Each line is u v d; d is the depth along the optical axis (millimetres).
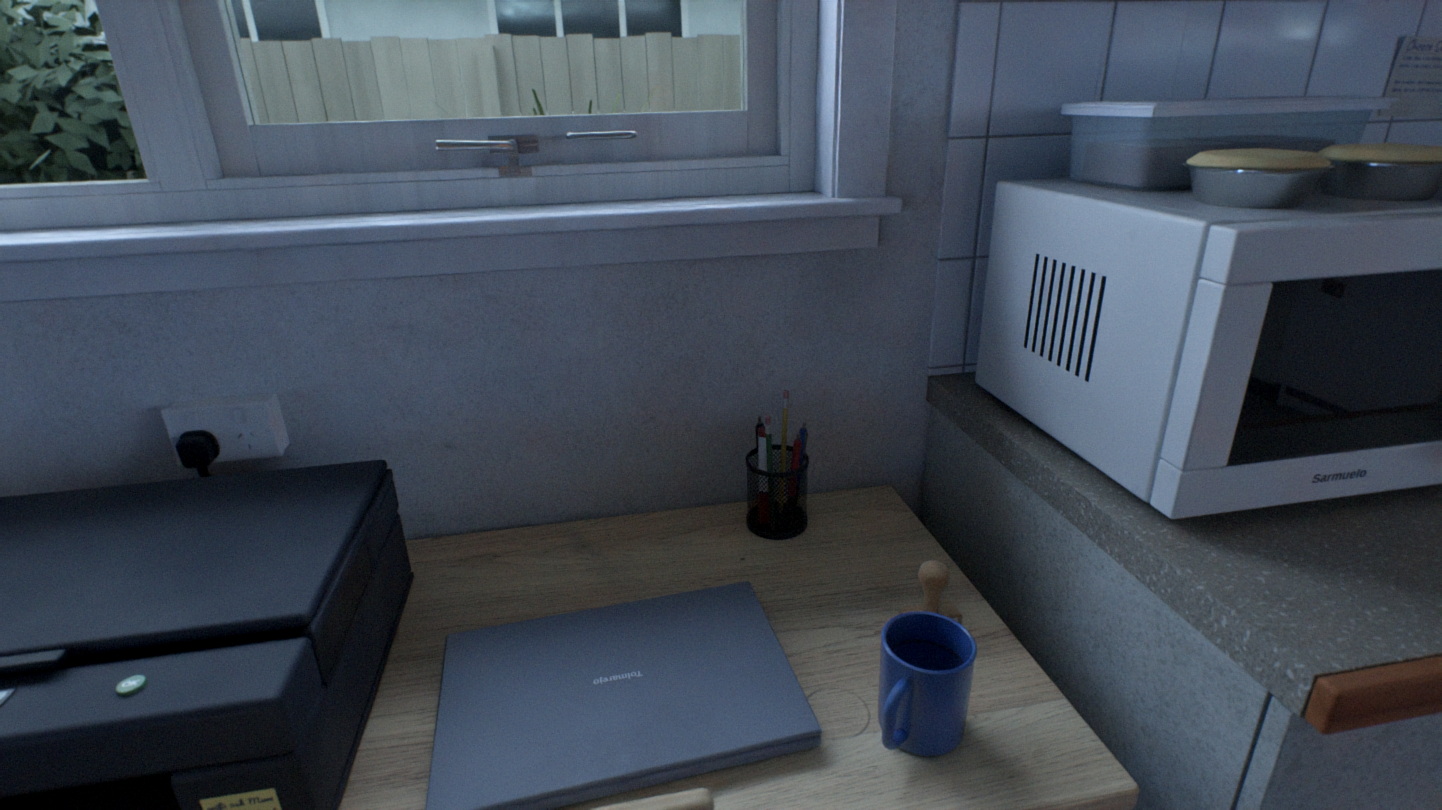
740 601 812
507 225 847
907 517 1006
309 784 557
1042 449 830
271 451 891
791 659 760
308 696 568
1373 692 495
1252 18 947
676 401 1001
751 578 888
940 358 1043
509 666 728
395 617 819
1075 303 765
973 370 1059
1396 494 722
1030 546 838
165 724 509
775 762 644
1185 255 619
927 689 612
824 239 945
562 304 926
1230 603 577
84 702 521
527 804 595
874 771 633
